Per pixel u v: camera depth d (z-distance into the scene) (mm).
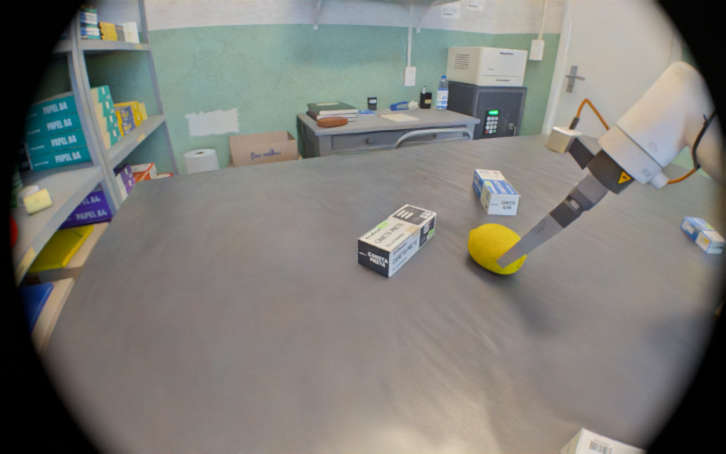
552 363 337
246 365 336
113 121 1040
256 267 495
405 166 939
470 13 1979
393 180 836
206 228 602
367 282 465
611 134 330
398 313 410
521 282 465
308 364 340
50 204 578
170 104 1609
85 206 913
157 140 1663
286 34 1667
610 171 335
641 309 405
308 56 1763
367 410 294
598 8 1379
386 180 835
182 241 559
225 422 277
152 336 364
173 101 1608
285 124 1892
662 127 283
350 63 1866
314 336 375
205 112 1696
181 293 436
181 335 368
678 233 593
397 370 335
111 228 597
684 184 862
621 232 598
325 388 315
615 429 261
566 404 291
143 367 323
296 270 489
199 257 516
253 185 798
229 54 1609
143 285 448
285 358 346
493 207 655
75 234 764
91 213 932
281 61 1723
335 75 1867
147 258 509
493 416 286
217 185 798
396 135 1657
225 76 1652
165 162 1731
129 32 1242
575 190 333
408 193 759
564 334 374
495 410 291
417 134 1296
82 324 369
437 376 328
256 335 374
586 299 429
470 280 470
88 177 739
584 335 370
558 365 334
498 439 266
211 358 342
